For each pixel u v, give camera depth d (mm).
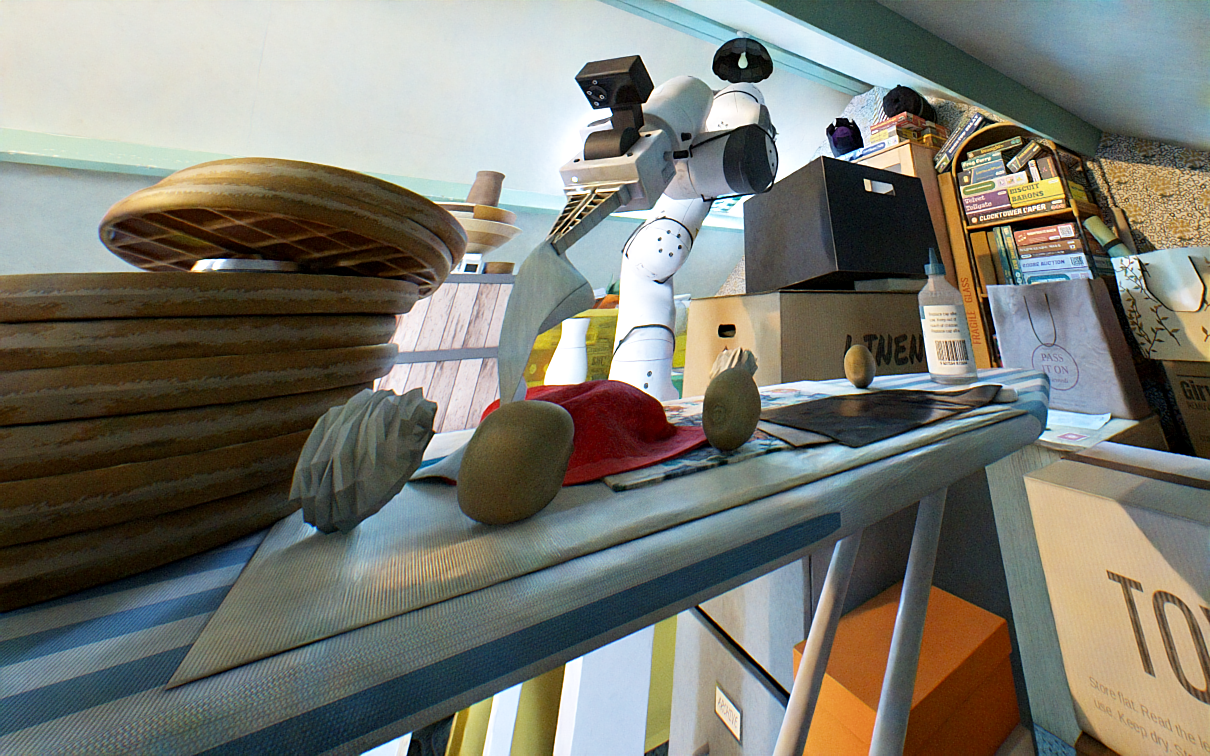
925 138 2619
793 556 208
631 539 186
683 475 258
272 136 2247
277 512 211
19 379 170
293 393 217
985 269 2073
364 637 133
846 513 232
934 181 2411
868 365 542
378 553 179
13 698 115
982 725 623
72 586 160
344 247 287
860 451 292
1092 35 932
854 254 1135
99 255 2261
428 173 2662
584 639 154
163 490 177
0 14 1681
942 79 1396
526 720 936
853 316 1044
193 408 193
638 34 2658
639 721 593
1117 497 686
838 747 585
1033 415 401
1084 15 843
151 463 177
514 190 2939
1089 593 678
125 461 176
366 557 176
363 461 197
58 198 2066
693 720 849
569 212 394
